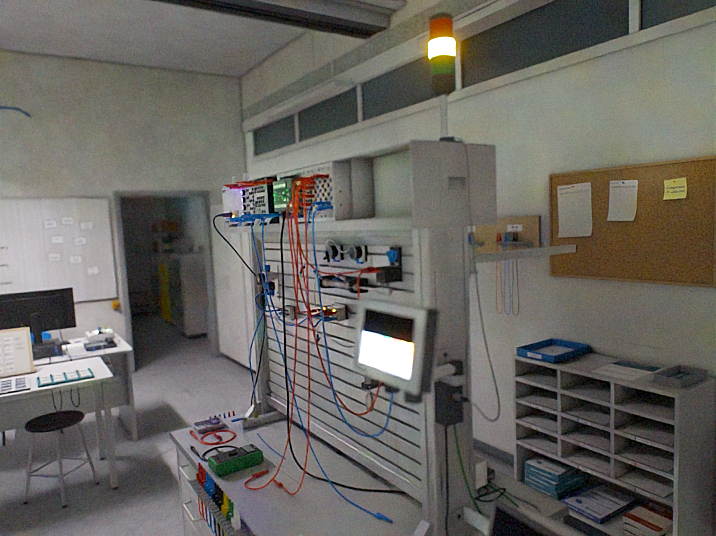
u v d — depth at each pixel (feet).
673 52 8.066
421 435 4.589
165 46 18.077
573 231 9.714
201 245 28.532
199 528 6.834
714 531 8.196
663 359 8.618
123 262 20.022
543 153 10.173
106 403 11.049
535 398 9.683
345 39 15.395
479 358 12.101
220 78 21.735
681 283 8.215
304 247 6.486
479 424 12.294
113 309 19.954
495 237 11.288
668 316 8.490
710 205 7.793
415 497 5.024
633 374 8.294
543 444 9.596
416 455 4.972
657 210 8.438
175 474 11.807
